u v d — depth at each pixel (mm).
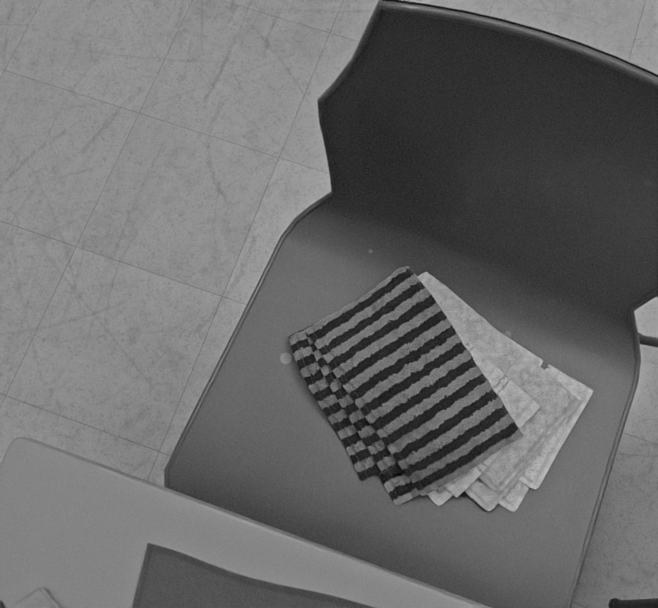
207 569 533
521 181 750
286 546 541
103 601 531
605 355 841
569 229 782
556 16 1509
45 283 1358
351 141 775
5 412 1294
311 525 808
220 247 1376
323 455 827
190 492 803
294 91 1464
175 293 1352
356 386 801
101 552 540
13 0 1525
